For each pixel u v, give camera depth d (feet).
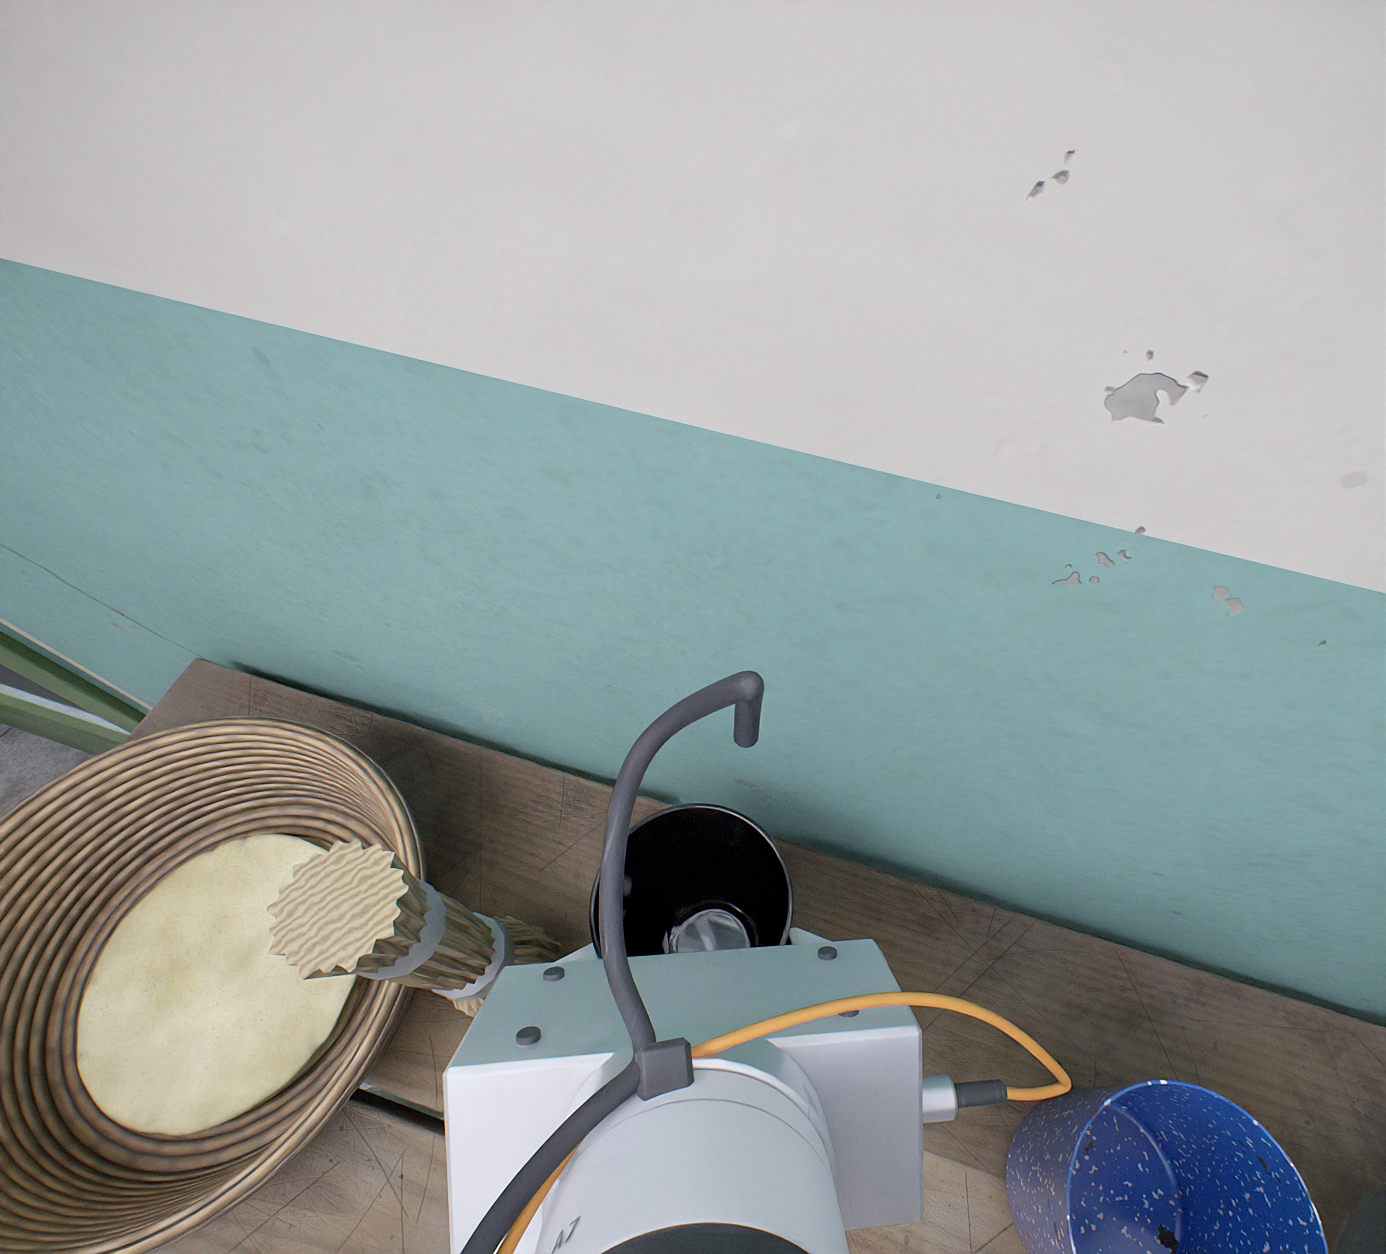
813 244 0.390
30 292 0.633
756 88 0.336
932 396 0.448
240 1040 1.053
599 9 0.328
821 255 0.394
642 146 0.373
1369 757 0.624
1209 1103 0.871
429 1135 1.043
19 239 0.578
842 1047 0.600
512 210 0.426
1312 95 0.281
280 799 1.251
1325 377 0.369
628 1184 0.432
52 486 0.985
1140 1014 1.148
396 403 0.611
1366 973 1.059
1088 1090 0.955
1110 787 0.810
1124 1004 1.155
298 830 1.238
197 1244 0.975
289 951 0.628
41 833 1.081
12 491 1.045
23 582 1.444
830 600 0.665
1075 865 1.041
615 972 0.531
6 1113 0.985
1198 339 0.372
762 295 0.424
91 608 1.457
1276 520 0.450
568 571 0.763
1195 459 0.431
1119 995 1.161
